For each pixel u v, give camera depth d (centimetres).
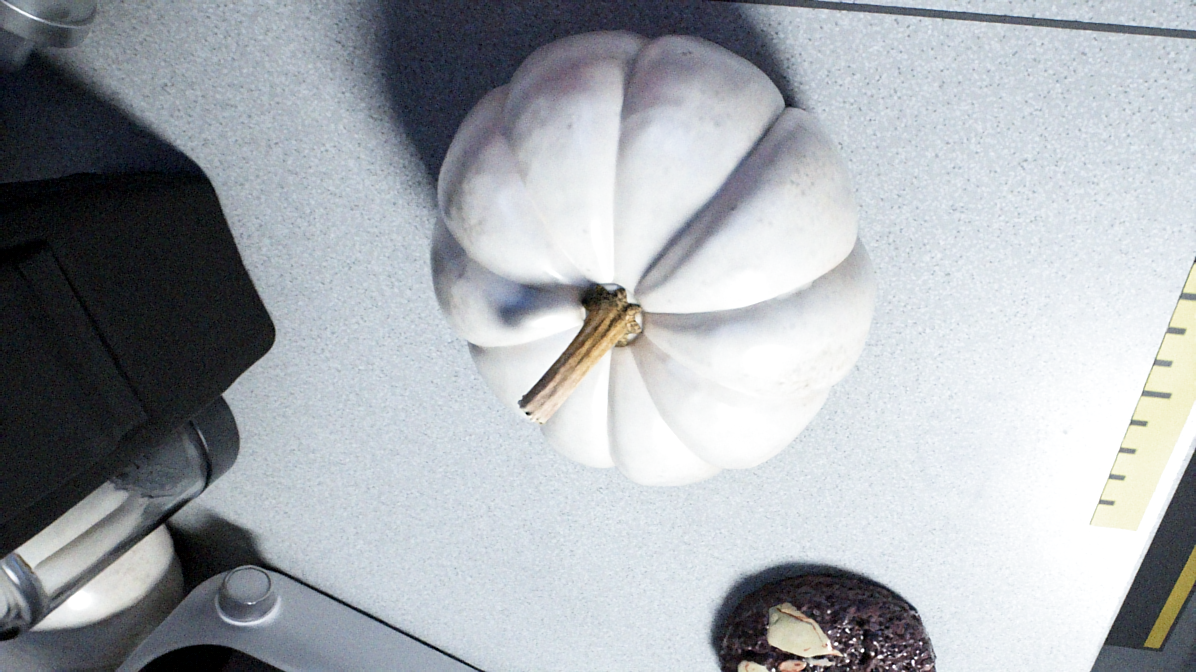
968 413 23.8
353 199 22.2
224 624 29.6
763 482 26.3
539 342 17.1
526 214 15.5
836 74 18.8
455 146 16.0
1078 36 17.8
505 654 33.4
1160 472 24.1
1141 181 19.4
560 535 28.9
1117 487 24.6
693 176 15.1
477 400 25.8
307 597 31.9
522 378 17.5
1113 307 21.3
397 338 24.8
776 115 16.0
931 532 26.7
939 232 20.8
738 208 15.0
